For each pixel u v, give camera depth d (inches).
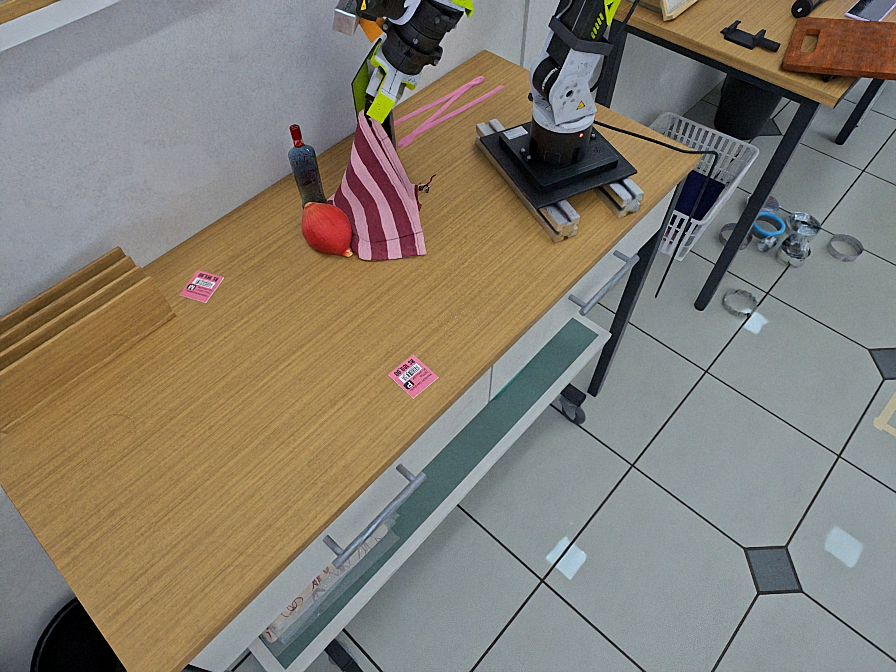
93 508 27.56
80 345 30.18
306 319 33.54
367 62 36.01
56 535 26.88
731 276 78.66
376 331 33.01
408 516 48.92
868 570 57.70
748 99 88.26
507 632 55.02
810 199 86.64
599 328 59.31
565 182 36.63
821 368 70.55
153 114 31.22
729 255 66.94
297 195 39.27
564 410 66.34
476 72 46.96
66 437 29.61
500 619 55.66
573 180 36.83
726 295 75.87
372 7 25.23
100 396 30.90
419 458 33.65
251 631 29.22
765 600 56.30
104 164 30.76
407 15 26.04
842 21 52.85
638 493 62.29
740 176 78.07
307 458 28.83
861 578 57.29
